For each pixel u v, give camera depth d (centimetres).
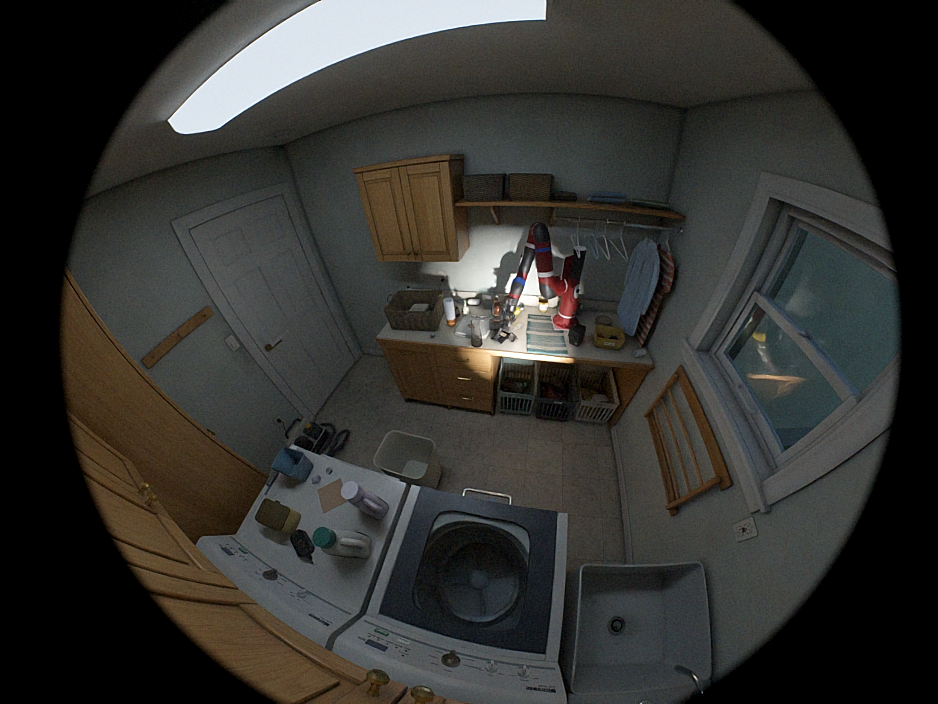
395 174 132.0
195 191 98.3
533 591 64.7
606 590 82.4
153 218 77.5
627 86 83.7
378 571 73.7
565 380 256.0
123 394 44.1
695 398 99.7
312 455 108.3
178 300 101.9
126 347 72.0
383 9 26.6
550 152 134.4
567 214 157.2
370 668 36.8
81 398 29.0
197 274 111.7
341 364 268.3
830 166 29.8
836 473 28.5
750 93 48.4
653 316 142.0
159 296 89.7
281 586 55.6
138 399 49.6
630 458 160.4
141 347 80.8
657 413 135.5
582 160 133.2
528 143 133.6
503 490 173.7
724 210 82.9
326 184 172.4
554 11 35.3
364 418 229.6
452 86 98.1
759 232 64.9
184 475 63.7
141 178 63.8
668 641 56.1
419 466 189.1
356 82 73.0
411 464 190.5
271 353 177.8
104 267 56.0
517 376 252.4
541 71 78.8
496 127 130.8
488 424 220.5
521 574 106.3
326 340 242.7
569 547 137.8
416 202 141.7
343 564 71.6
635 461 152.0
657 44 41.0
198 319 115.5
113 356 41.1
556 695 31.6
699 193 99.8
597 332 170.7
